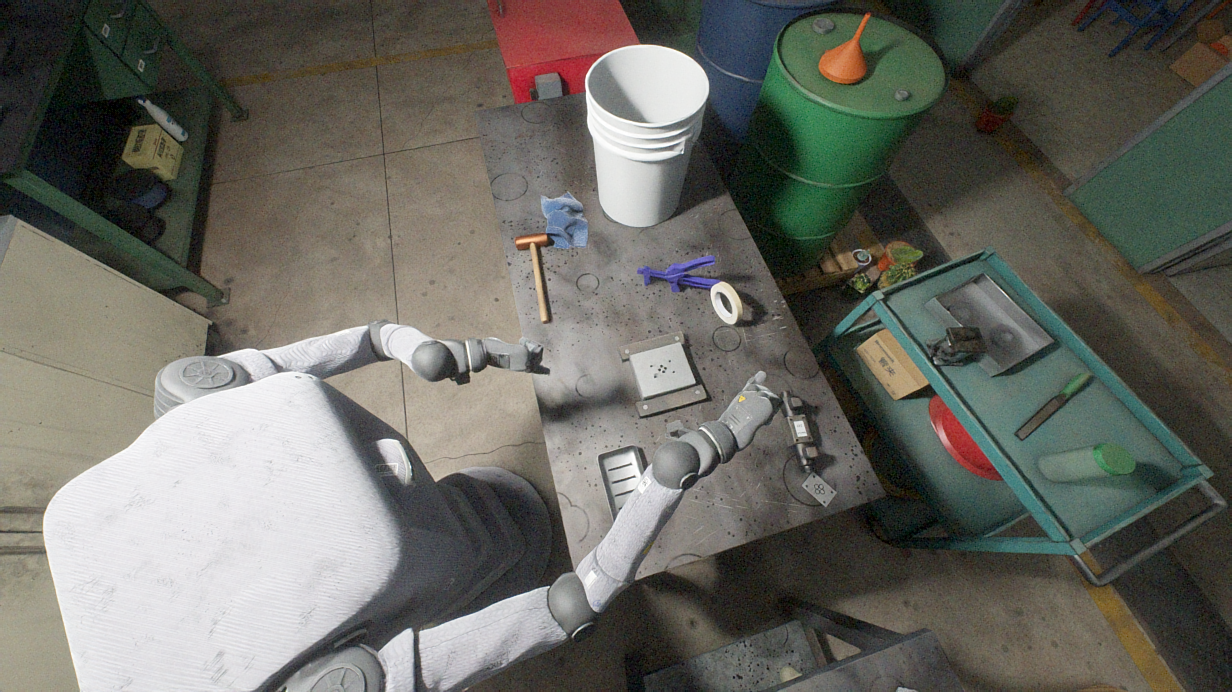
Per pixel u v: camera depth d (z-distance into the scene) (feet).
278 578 1.653
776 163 5.135
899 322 4.003
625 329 3.752
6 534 3.733
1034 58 10.119
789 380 3.578
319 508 1.793
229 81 9.241
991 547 3.776
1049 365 3.844
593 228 4.220
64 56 5.432
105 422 4.713
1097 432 3.591
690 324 3.785
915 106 4.311
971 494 4.377
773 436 3.375
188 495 1.774
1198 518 3.277
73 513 1.719
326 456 1.914
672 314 3.825
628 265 4.040
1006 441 3.544
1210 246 6.935
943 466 4.491
